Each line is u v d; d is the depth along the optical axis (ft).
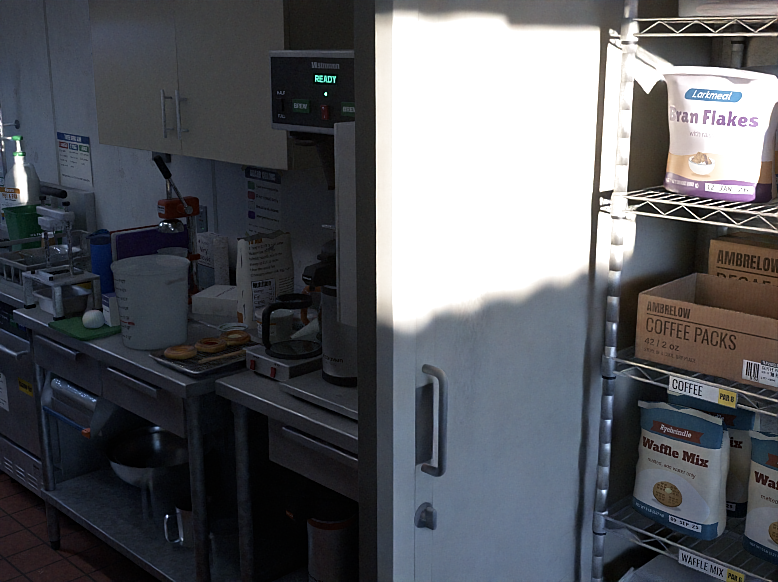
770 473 5.772
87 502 11.141
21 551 11.622
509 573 6.293
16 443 12.658
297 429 8.020
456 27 5.014
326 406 7.839
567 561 6.786
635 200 6.557
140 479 11.078
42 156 14.764
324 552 8.984
